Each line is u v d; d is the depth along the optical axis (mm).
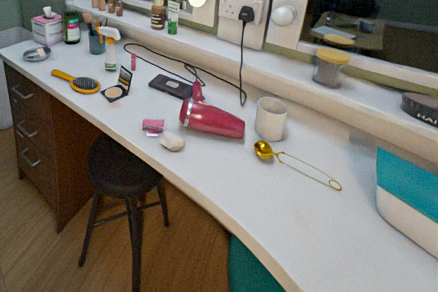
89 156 1090
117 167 1044
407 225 629
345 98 739
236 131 761
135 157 1088
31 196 1441
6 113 1824
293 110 915
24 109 1272
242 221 588
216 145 762
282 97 979
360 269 576
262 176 680
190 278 1187
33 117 1227
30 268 1228
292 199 640
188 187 658
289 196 645
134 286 1077
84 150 1299
